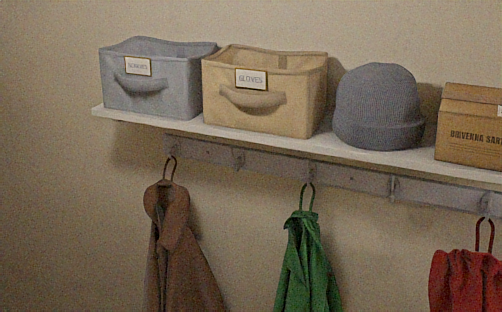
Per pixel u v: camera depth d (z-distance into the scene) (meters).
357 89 0.998
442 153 0.943
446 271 1.132
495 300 1.096
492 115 0.893
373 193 1.232
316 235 1.228
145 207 1.383
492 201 1.108
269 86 1.048
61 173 1.691
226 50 1.238
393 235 1.250
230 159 1.371
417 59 1.113
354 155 0.998
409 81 0.999
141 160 1.528
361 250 1.299
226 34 1.292
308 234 1.261
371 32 1.138
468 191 1.127
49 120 1.646
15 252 1.916
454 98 0.979
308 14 1.188
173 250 1.395
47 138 1.673
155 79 1.151
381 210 1.245
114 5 1.414
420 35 1.096
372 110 0.974
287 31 1.221
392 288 1.291
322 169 1.263
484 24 1.039
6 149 1.776
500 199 1.103
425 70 1.112
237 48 1.254
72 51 1.525
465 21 1.052
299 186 1.324
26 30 1.581
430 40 1.091
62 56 1.547
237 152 1.350
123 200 1.605
